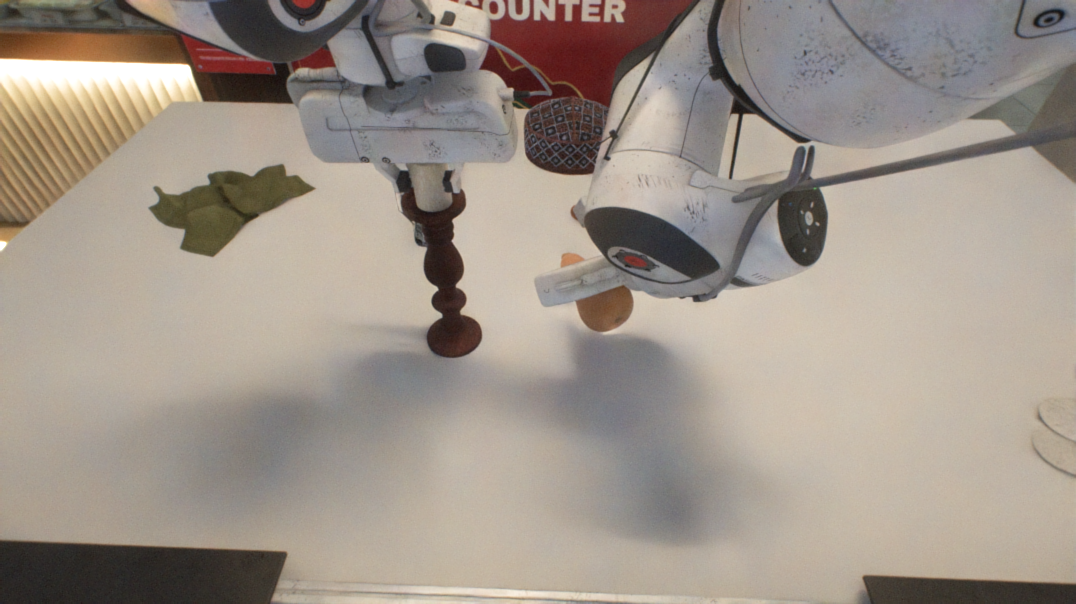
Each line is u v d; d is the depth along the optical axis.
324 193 1.033
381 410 0.690
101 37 1.573
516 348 0.764
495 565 0.558
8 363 0.739
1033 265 0.898
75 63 1.664
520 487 0.618
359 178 1.070
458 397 0.704
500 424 0.676
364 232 0.948
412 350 0.760
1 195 2.021
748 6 0.213
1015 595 0.516
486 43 0.454
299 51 0.361
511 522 0.589
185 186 1.046
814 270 0.885
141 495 0.608
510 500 0.607
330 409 0.690
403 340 0.773
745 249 0.389
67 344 0.763
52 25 1.615
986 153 0.245
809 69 0.197
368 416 0.683
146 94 1.721
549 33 1.383
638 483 0.622
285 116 1.253
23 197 2.022
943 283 0.865
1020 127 2.933
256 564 0.532
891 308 0.825
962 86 0.176
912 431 0.673
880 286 0.859
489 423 0.677
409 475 0.627
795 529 0.586
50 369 0.732
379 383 0.719
